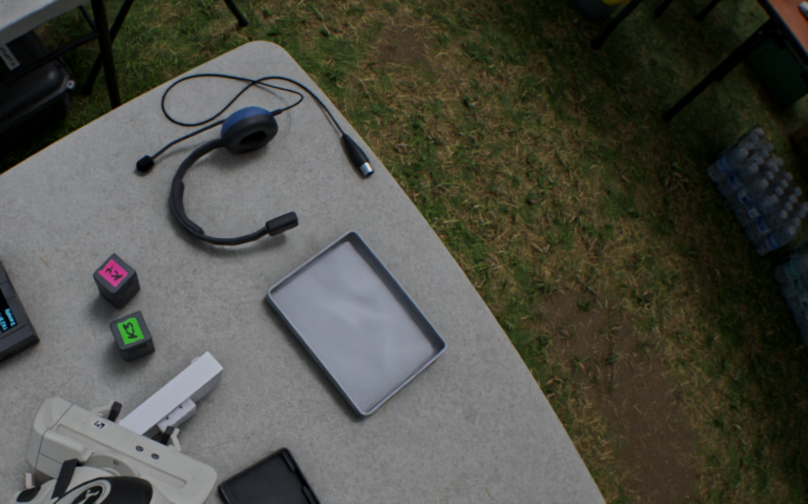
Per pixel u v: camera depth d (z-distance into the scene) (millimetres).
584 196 1689
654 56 1823
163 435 731
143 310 839
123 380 821
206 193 871
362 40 1775
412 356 826
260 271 850
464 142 1711
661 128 1755
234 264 852
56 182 873
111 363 825
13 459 800
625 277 1641
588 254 1652
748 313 1630
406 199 874
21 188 871
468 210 1668
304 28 1779
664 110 1772
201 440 807
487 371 828
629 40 1831
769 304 1639
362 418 814
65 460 645
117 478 495
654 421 1558
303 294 840
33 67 1287
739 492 1513
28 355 826
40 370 822
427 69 1760
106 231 859
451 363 829
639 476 1527
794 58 1602
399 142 1705
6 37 956
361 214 868
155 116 895
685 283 1643
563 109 1749
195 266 851
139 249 855
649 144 1739
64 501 507
